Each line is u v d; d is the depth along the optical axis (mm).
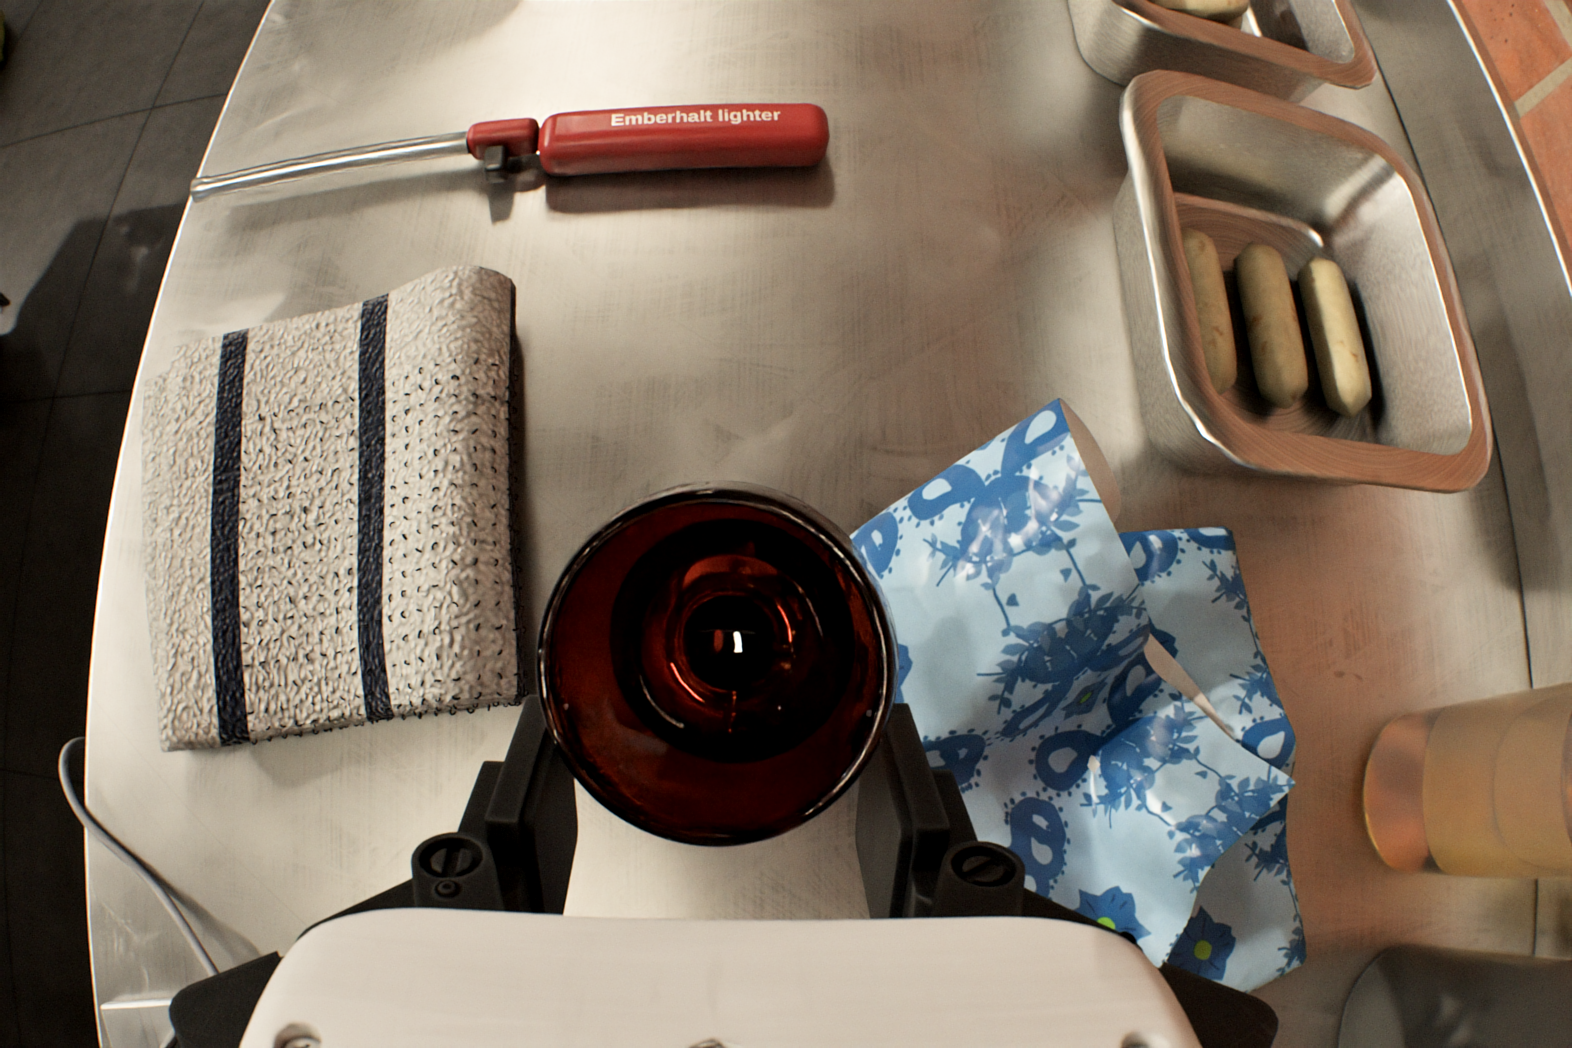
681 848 304
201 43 1289
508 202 341
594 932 93
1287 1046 320
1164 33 353
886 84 379
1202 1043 108
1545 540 363
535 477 321
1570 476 345
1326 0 368
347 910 116
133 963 261
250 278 319
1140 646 311
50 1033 937
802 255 354
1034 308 365
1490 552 382
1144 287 346
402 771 294
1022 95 389
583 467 325
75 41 1251
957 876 129
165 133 1243
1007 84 390
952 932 98
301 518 286
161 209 1216
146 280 1190
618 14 368
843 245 358
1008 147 381
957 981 91
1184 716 314
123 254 1191
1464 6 371
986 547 284
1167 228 307
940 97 382
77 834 1016
